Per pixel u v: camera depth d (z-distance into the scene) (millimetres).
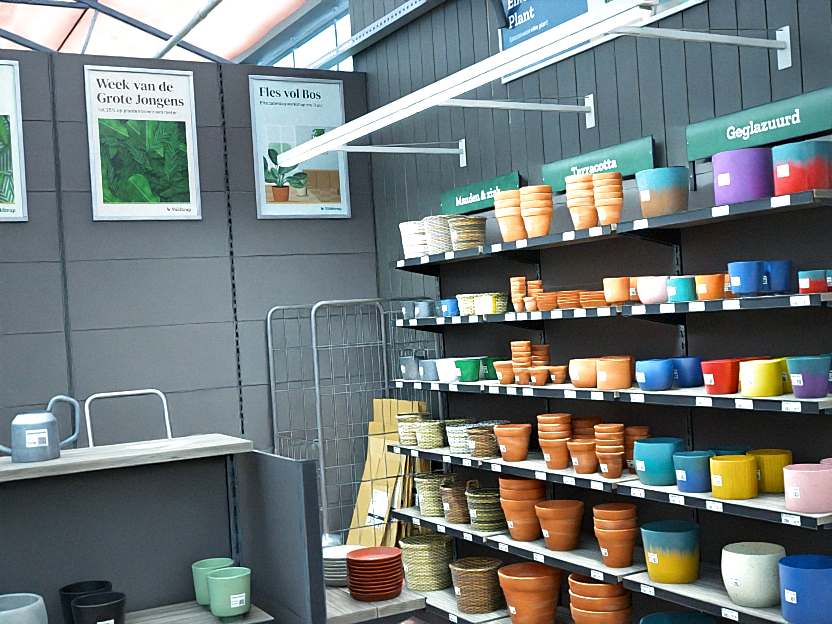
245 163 6473
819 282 3359
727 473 3629
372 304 6758
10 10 9254
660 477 3970
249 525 2838
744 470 3617
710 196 4153
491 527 5110
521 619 4750
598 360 4331
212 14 8251
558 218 5041
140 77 6171
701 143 4154
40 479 2560
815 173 3379
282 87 6599
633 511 4240
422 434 5564
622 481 4166
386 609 2559
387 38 6601
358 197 6836
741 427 4073
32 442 2524
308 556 2432
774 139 3829
